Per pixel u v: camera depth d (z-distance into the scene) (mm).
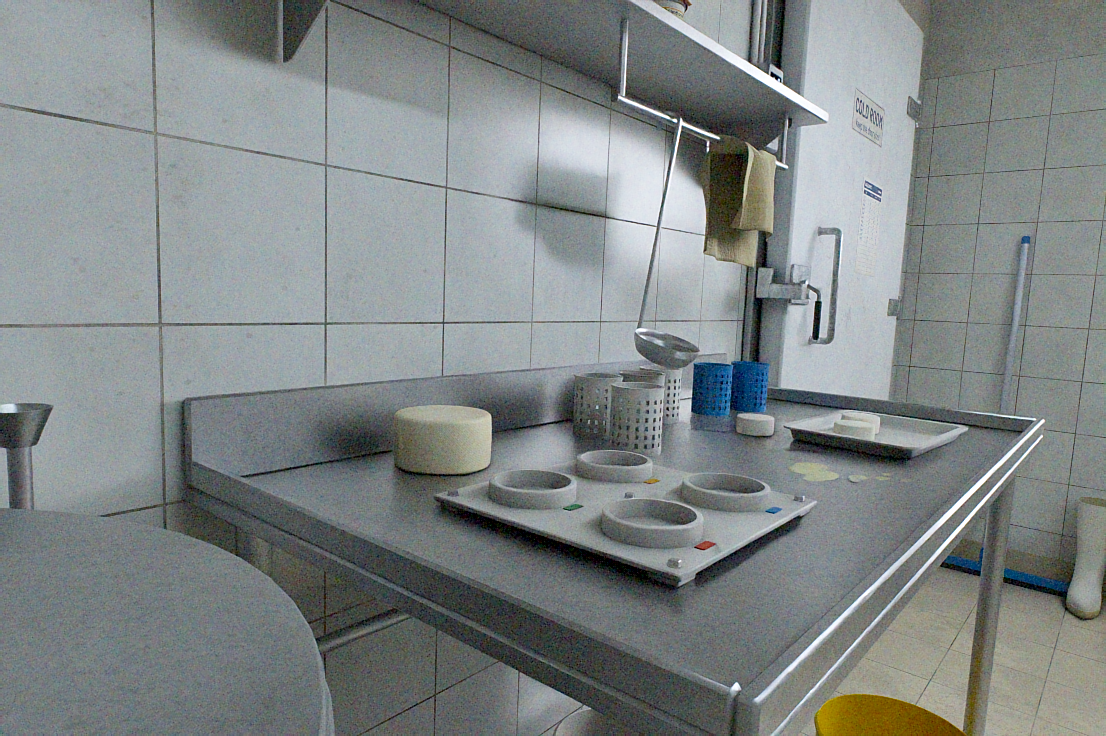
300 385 891
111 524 441
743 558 634
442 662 1136
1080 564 2562
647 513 697
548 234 1222
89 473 720
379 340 976
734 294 1793
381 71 933
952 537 723
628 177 1386
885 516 778
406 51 959
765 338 1850
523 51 1129
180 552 398
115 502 742
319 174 880
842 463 1030
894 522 758
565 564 603
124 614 318
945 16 2864
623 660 407
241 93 796
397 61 950
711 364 1471
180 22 740
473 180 1077
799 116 1462
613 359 1413
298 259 871
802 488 882
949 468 1026
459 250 1070
